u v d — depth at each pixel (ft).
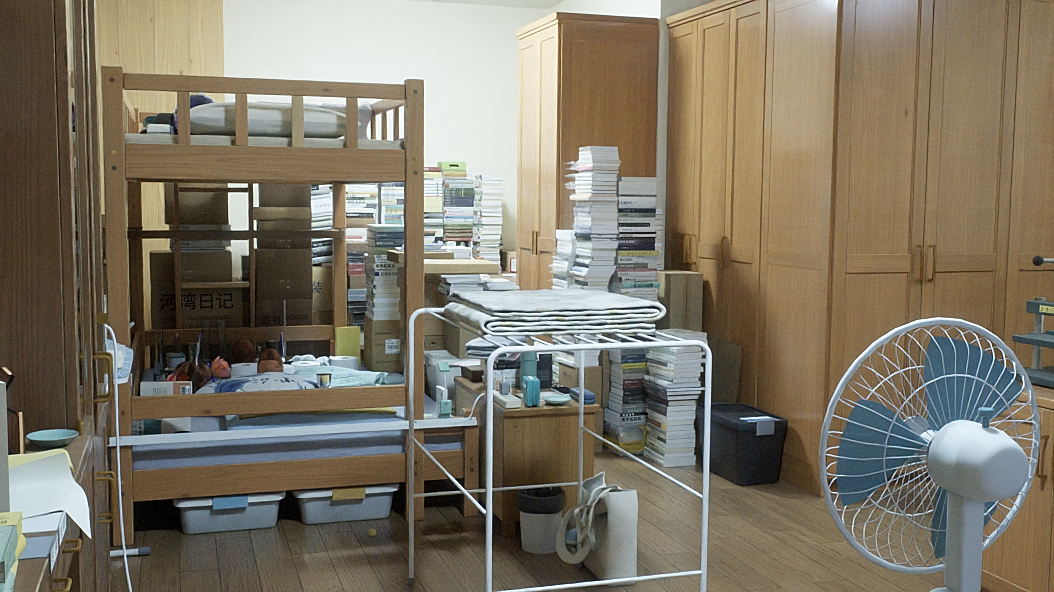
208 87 13.268
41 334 6.542
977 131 16.036
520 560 12.988
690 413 17.595
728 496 15.839
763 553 13.329
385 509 14.579
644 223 18.653
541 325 9.945
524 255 22.070
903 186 15.739
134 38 23.550
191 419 15.287
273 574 12.446
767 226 17.101
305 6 24.718
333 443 14.285
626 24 20.204
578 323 9.879
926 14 15.570
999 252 16.311
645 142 20.525
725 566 12.848
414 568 12.680
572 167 20.133
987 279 16.321
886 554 13.343
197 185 20.206
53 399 6.594
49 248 6.514
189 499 13.723
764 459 16.426
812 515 14.939
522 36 21.792
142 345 19.684
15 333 6.499
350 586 12.085
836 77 15.306
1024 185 16.371
